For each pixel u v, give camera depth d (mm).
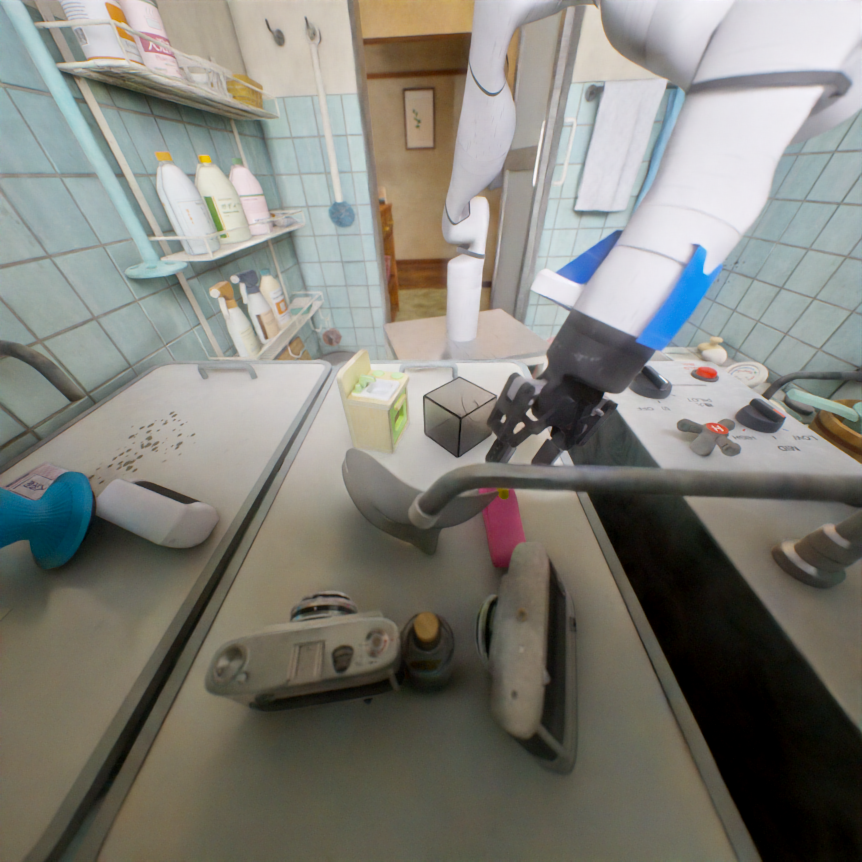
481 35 350
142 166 684
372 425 425
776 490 191
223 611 295
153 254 631
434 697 242
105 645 275
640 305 212
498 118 431
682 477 193
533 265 1152
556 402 271
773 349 976
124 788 208
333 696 222
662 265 202
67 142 546
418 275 3734
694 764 211
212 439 492
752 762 255
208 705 242
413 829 193
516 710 177
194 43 832
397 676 223
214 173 776
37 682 256
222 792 207
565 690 211
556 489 197
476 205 675
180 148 785
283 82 1071
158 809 202
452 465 434
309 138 1161
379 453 457
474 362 667
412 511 227
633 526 411
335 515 375
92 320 589
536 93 961
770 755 241
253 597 304
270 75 1061
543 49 900
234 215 831
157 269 618
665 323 216
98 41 516
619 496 442
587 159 1115
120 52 532
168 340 752
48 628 287
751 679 256
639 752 216
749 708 257
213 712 239
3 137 466
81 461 461
